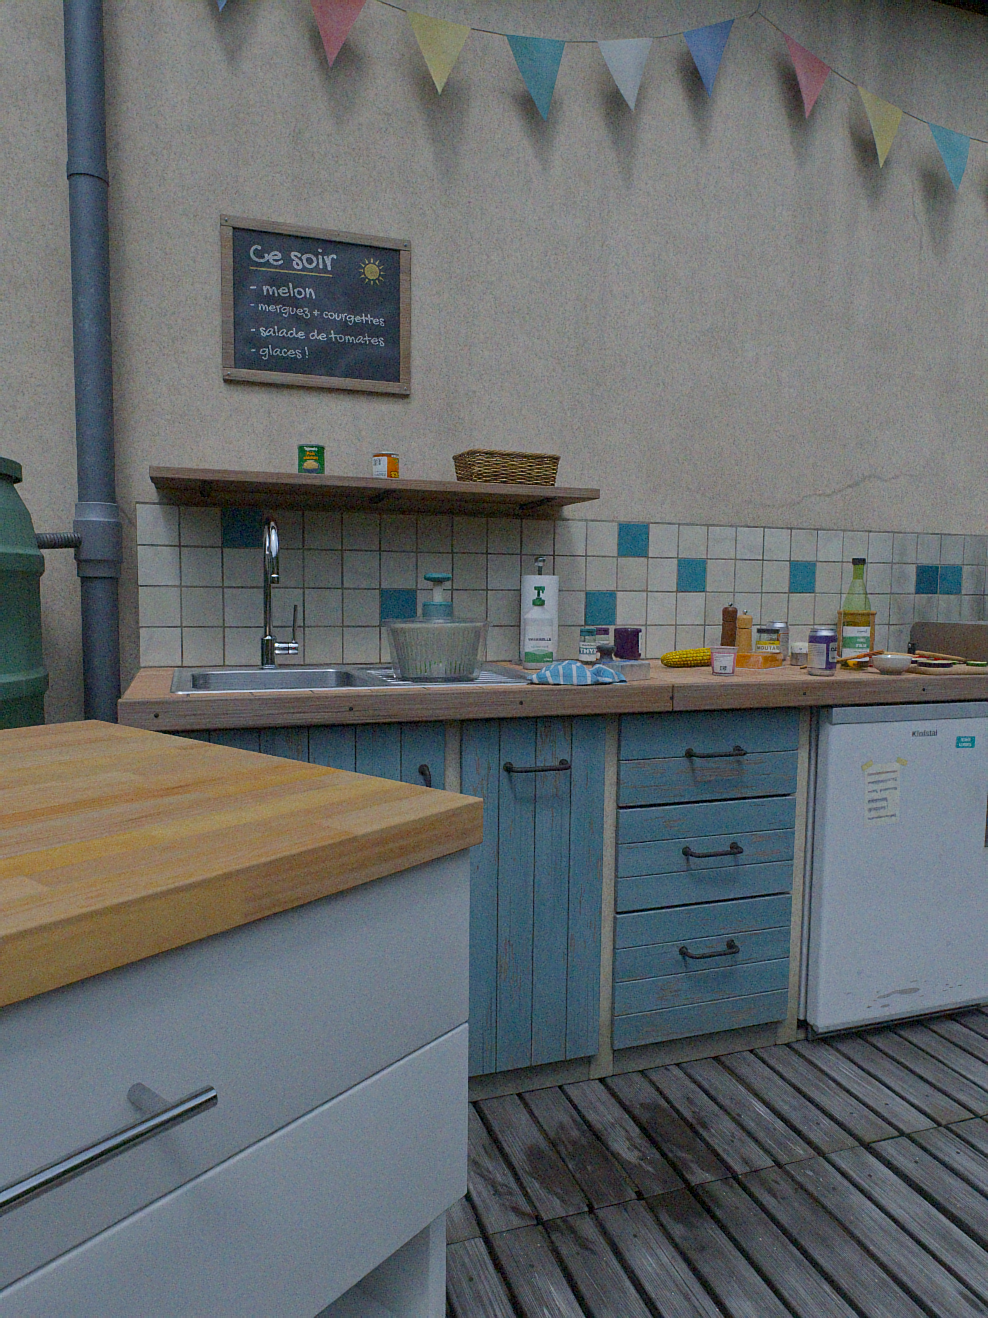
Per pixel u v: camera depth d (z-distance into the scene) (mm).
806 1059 2089
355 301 2235
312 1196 620
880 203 2732
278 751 1665
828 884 2073
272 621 2108
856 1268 1435
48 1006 466
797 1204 1583
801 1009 2161
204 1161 548
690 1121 1830
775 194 2610
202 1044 542
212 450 2164
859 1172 1673
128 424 2098
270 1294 596
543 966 1886
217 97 2099
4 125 1964
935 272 2823
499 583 2404
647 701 1868
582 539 2473
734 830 2014
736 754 1944
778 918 2076
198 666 2170
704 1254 1462
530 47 2274
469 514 2361
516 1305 1371
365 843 622
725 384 2610
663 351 2536
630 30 2420
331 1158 632
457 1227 1520
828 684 2017
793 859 2101
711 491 2626
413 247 2280
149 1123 470
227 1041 556
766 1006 2087
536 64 2281
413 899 683
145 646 2126
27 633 1703
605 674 1876
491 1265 1432
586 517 2502
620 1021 1960
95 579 2004
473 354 2355
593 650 2356
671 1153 1724
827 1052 2109
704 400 2592
